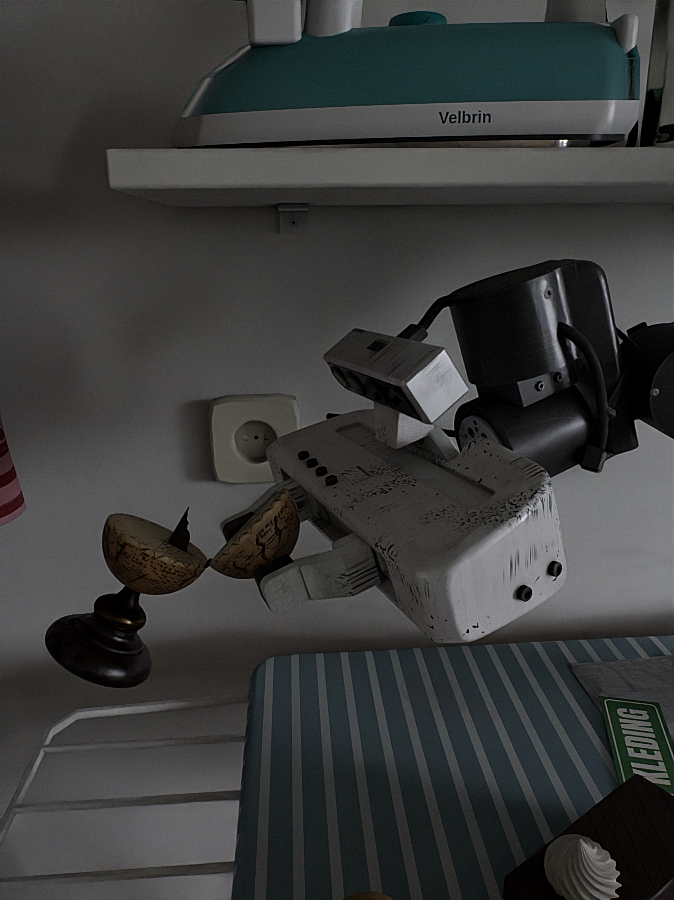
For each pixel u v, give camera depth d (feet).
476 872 1.289
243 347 1.953
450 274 1.933
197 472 2.057
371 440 1.231
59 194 1.796
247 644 2.250
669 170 1.225
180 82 1.737
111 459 2.025
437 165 1.194
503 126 1.282
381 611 2.249
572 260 1.109
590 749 1.594
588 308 1.084
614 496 2.183
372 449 1.191
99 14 1.680
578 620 2.315
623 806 1.267
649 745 1.598
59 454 2.009
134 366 1.947
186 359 1.952
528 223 1.906
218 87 1.361
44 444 1.997
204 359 1.955
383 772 1.533
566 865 1.081
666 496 2.196
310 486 1.116
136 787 2.392
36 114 1.736
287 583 0.942
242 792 1.493
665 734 1.632
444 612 0.807
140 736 2.329
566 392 1.135
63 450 2.006
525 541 0.836
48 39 1.688
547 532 0.859
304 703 1.764
